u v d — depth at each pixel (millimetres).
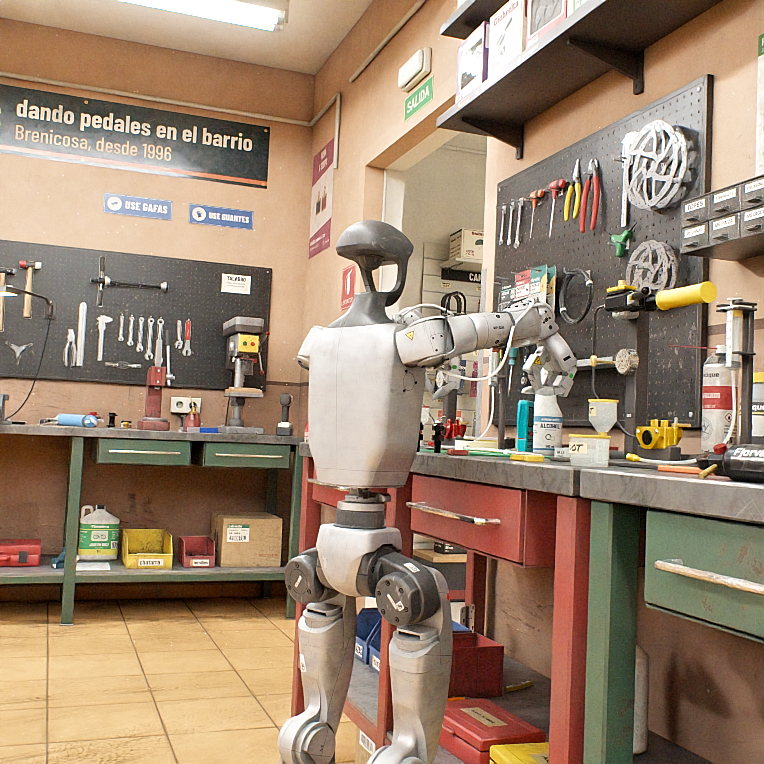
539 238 2656
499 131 2806
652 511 1129
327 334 1641
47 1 4506
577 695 1292
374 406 1551
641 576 2142
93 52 4862
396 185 4358
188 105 5005
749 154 1890
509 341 1577
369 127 4281
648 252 2129
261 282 5113
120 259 4852
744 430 1454
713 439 1739
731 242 1733
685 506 1058
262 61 5126
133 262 4875
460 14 2745
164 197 4963
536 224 2678
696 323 1983
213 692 3195
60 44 4805
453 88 3371
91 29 4806
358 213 4359
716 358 1753
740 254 1837
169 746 2642
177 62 5015
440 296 5492
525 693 2283
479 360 3021
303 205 5235
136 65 4938
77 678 3293
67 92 4808
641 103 2258
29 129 4733
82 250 4787
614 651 1212
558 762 1299
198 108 5046
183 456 4321
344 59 4745
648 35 2157
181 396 4953
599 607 1228
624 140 2273
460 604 5084
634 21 2089
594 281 2370
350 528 1593
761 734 1761
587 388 2370
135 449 4246
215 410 5015
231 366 4862
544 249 2625
